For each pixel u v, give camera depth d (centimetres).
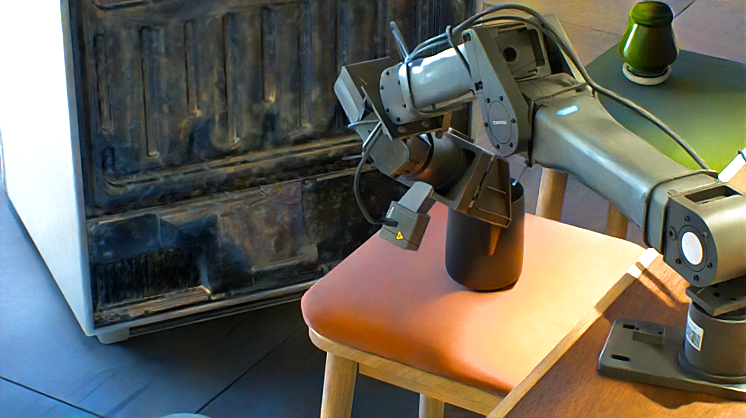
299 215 321.3
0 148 356.9
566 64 162.8
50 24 293.5
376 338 202.7
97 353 317.9
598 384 144.6
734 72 261.9
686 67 263.2
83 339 321.7
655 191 144.3
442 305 205.5
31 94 318.6
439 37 167.0
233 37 301.6
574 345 149.6
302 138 315.6
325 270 330.2
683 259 142.7
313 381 310.8
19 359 316.0
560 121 155.7
